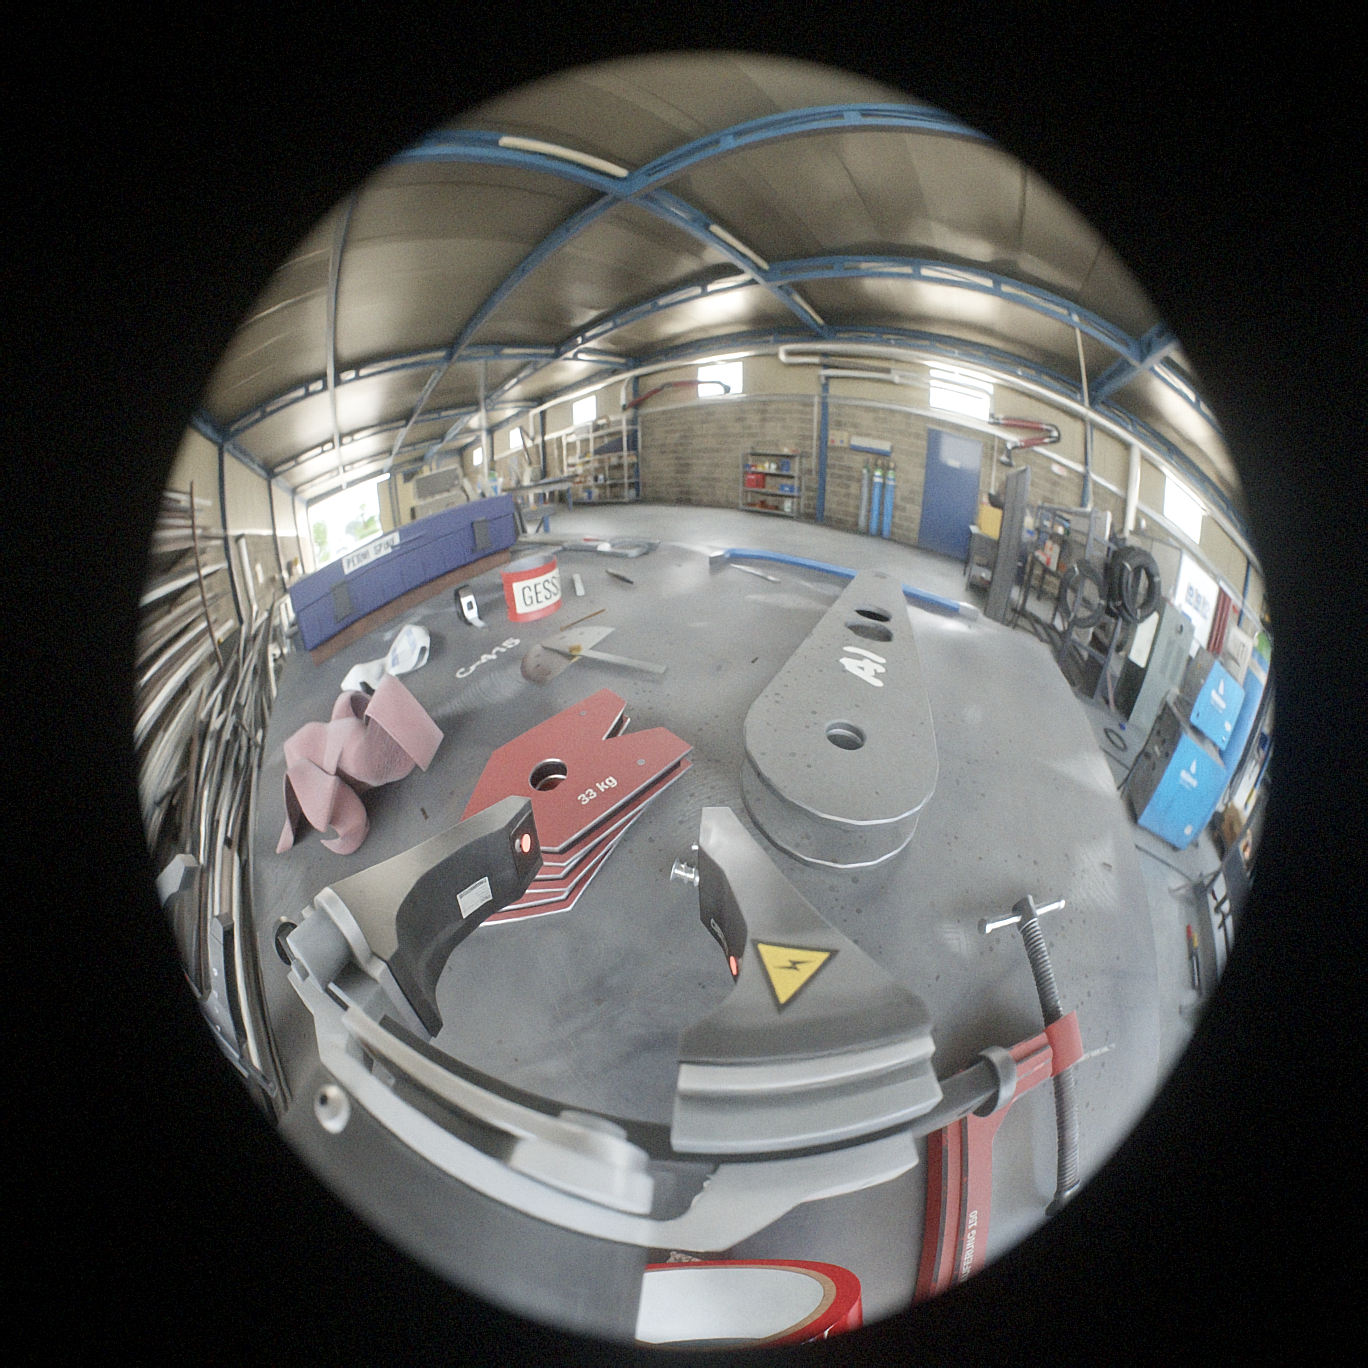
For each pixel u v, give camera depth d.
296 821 0.178
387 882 0.063
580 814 0.192
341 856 0.182
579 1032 0.136
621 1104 0.108
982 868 0.198
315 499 10.860
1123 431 2.141
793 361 6.305
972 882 0.191
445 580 0.746
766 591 0.633
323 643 0.475
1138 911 0.108
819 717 0.266
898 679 0.310
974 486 5.583
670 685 0.390
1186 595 1.371
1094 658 2.131
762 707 0.276
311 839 0.182
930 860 0.212
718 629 0.502
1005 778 0.264
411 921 0.061
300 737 0.212
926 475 6.177
